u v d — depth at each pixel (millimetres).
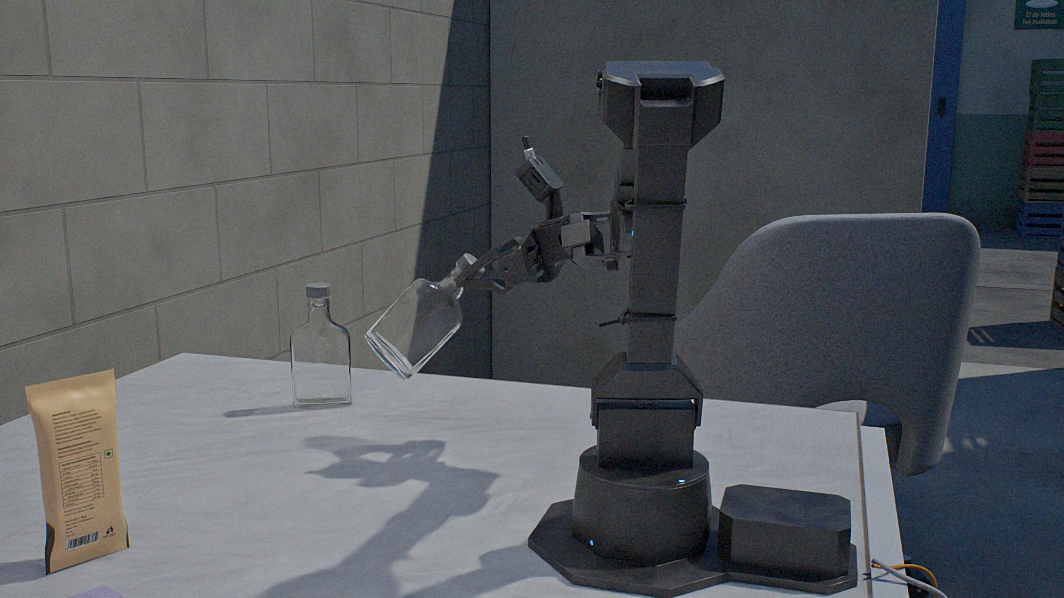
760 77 3074
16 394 1521
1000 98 8639
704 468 919
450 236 3119
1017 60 8541
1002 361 4434
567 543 929
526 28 3278
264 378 1496
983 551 2595
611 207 1090
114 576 884
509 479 1107
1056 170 8094
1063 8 8351
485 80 3319
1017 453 3301
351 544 947
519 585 869
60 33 1557
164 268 1830
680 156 798
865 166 3027
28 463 1152
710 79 778
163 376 1506
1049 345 4717
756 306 1845
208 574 888
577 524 933
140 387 1450
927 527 2737
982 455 3282
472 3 3166
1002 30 8533
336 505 1037
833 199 3075
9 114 1475
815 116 3045
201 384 1465
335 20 2359
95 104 1638
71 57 1582
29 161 1516
